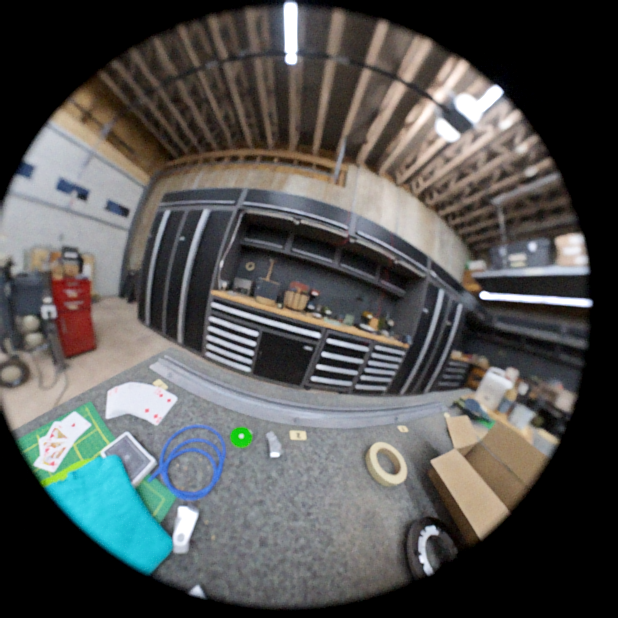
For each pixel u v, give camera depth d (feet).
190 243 3.834
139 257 5.861
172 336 4.325
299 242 4.774
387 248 3.666
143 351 3.103
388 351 4.032
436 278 3.679
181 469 0.281
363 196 5.126
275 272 5.570
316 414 0.988
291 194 3.543
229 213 3.678
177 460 0.315
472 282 4.416
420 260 3.636
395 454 0.493
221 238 3.801
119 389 0.444
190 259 3.866
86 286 1.328
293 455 0.582
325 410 1.084
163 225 3.709
